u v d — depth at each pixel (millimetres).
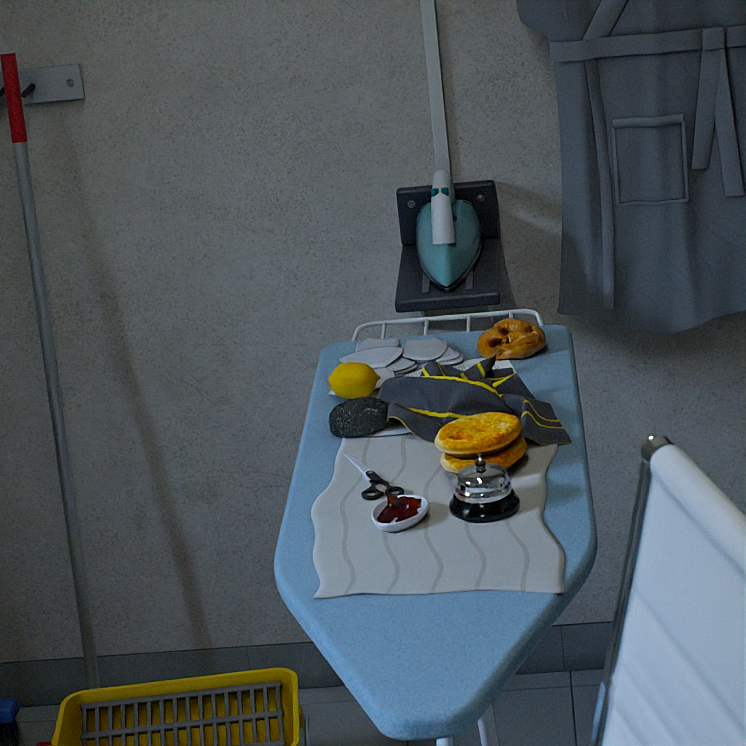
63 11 3273
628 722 1611
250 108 3316
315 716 3616
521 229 3368
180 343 3480
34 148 3363
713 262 3279
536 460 2431
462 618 2067
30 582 3674
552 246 3376
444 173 3223
